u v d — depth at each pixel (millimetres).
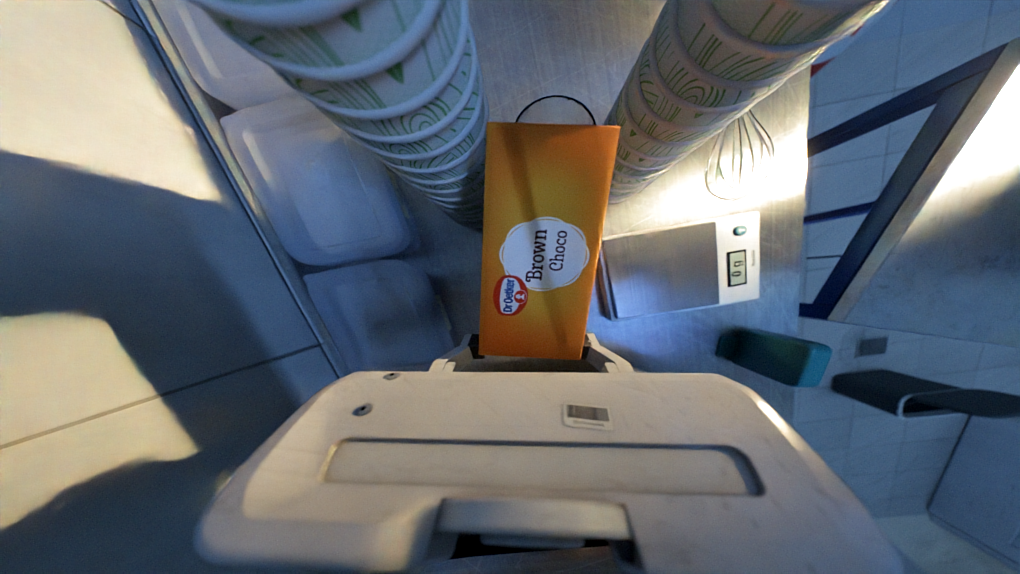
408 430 83
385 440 82
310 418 87
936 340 1147
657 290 263
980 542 1294
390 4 57
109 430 131
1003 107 209
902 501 1437
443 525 57
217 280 194
